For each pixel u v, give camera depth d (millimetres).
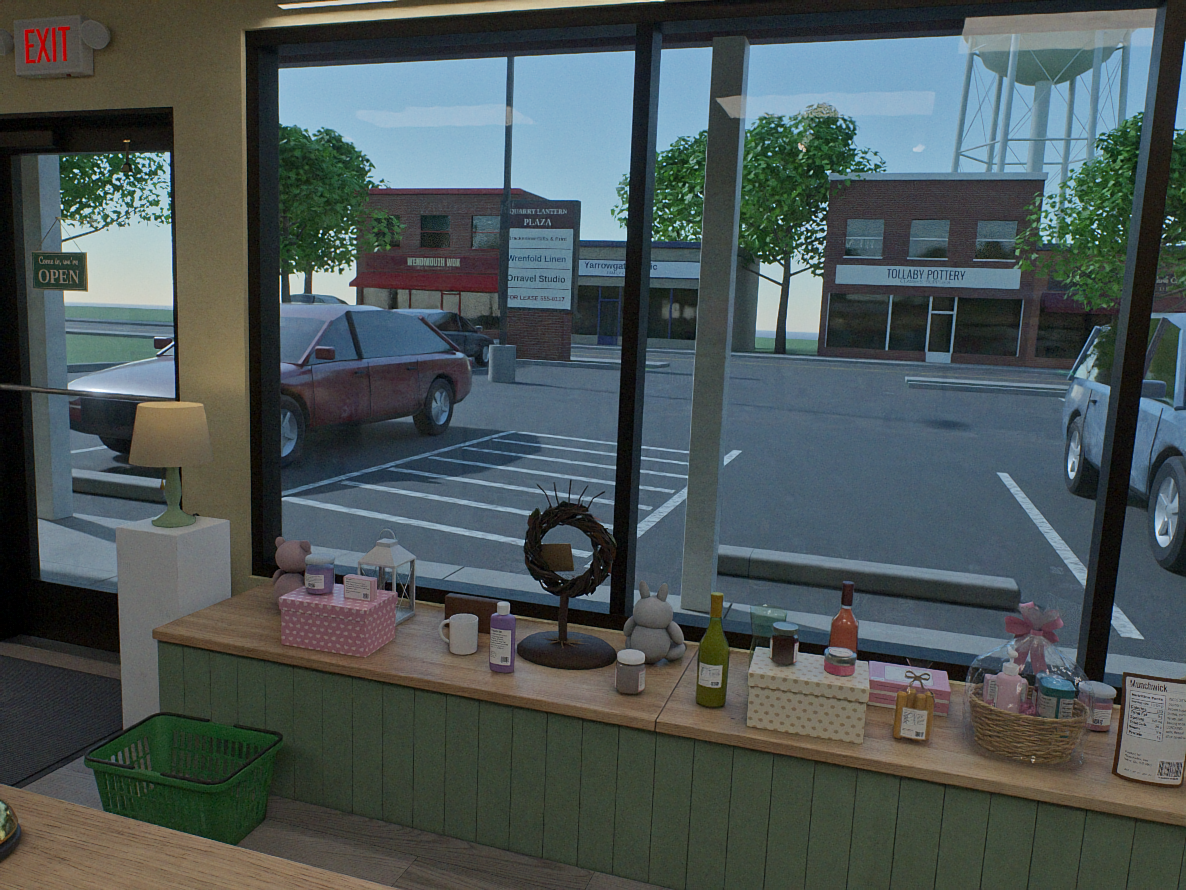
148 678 2866
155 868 789
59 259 3235
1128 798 1911
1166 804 1891
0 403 3568
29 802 882
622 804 2274
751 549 5226
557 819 2336
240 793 2333
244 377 3099
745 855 2189
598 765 2280
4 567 3657
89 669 3438
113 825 850
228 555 2991
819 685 2117
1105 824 1928
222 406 3143
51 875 772
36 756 2754
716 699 2271
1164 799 1912
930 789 2033
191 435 2804
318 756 2547
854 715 2108
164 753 2579
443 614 2894
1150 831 1902
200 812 2503
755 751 2148
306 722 2544
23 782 2613
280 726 2575
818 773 2108
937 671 2399
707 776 2194
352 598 2574
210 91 2998
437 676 2402
